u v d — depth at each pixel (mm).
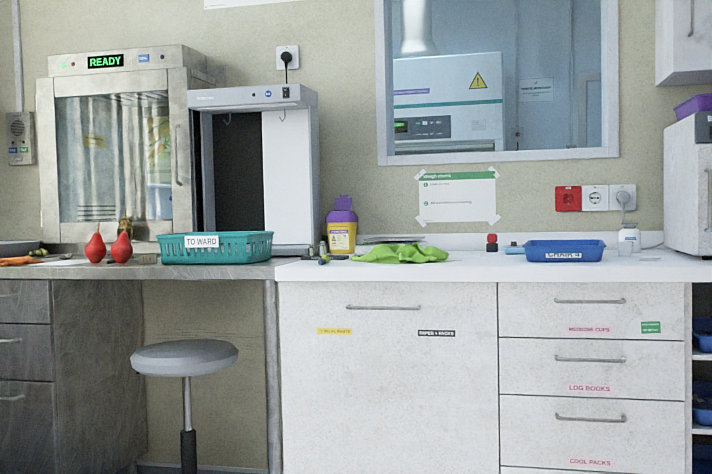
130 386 2584
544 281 1753
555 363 1780
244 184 2467
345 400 1915
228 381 2630
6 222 2820
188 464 2260
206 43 2579
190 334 2656
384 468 1899
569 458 1784
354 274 1865
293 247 2306
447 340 1841
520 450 1812
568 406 1778
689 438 1734
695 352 1749
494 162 2360
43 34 2736
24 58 2761
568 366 1773
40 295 2149
